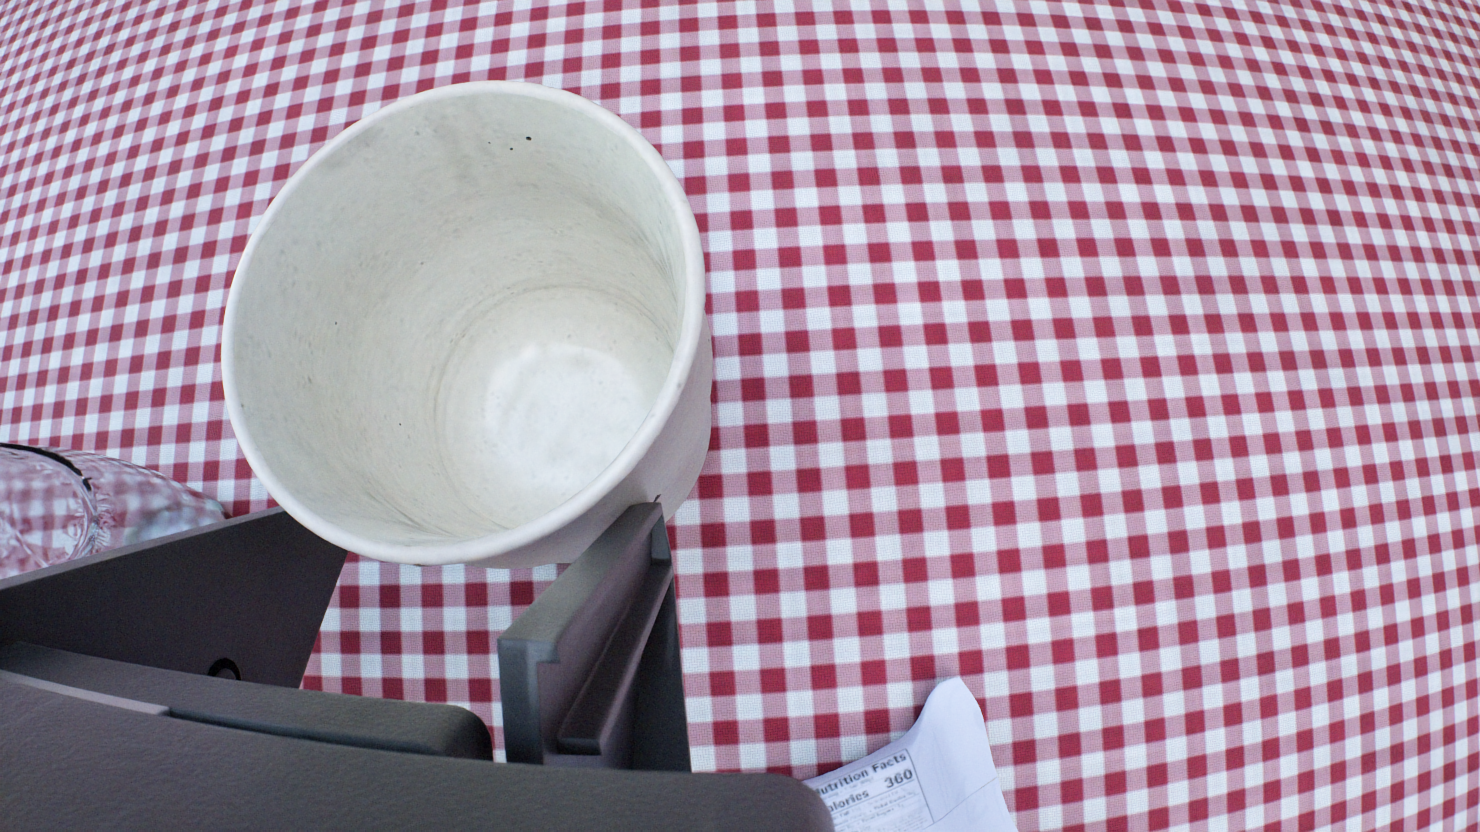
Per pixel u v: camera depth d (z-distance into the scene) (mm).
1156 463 184
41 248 205
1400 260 197
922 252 197
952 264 196
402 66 214
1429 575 175
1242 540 179
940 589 178
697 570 180
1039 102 208
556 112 111
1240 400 187
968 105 207
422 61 214
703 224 199
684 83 210
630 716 100
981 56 211
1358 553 177
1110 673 173
